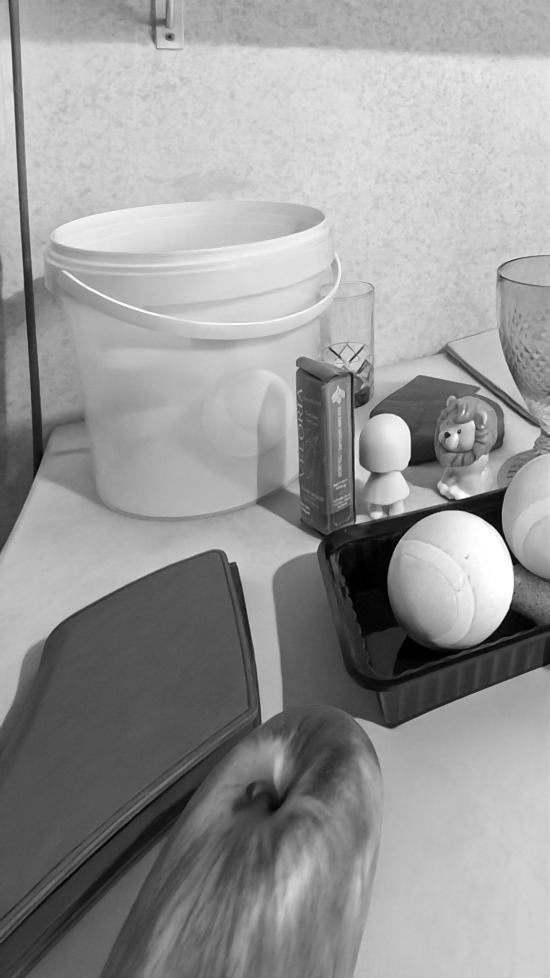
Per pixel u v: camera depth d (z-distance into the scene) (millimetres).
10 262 536
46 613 368
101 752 285
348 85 662
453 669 287
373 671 289
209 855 214
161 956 208
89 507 446
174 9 576
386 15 674
